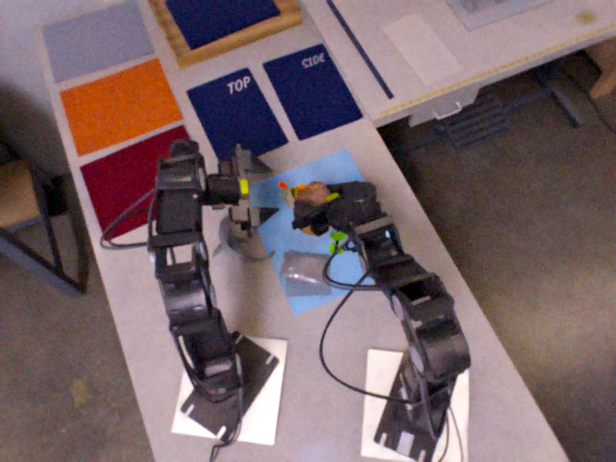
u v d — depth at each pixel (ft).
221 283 4.255
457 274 4.240
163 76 5.061
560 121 7.783
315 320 4.116
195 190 3.122
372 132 4.801
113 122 4.860
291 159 4.706
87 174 4.633
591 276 6.816
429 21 5.320
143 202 4.512
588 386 6.269
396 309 2.791
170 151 3.473
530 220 7.153
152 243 2.759
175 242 2.775
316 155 4.717
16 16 5.303
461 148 7.393
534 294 6.738
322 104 4.936
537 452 3.699
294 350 4.026
